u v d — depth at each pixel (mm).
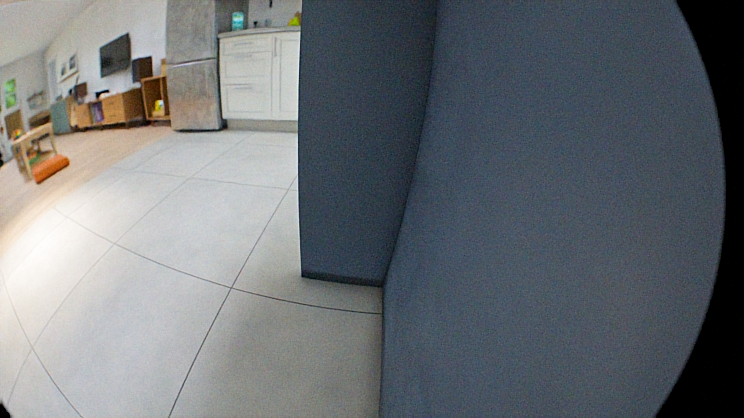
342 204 529
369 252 589
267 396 359
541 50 93
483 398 101
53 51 1952
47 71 2194
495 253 151
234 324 509
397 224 536
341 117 434
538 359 72
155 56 2193
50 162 1070
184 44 1532
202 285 599
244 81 1747
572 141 79
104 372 264
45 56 1973
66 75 2255
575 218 76
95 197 911
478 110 198
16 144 822
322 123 445
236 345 458
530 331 89
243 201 1012
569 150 82
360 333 521
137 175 1172
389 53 363
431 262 294
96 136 2127
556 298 77
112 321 401
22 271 322
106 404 193
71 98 2303
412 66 368
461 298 190
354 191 509
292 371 421
